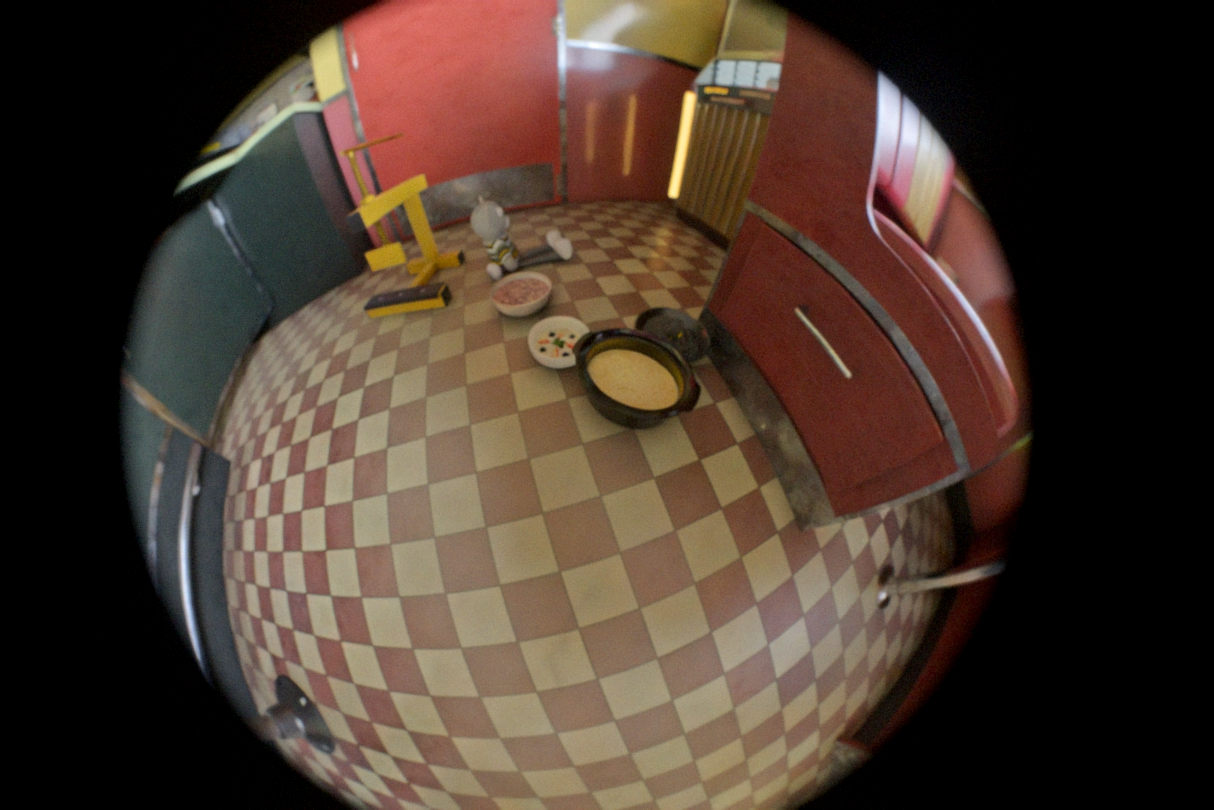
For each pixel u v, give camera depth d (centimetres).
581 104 63.8
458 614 30.6
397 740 13.2
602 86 55.5
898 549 27.2
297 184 34.4
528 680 25.5
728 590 32.0
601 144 85.0
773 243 27.2
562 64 42.5
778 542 35.1
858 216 12.9
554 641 29.3
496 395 50.7
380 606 29.3
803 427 32.4
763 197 25.3
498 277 68.6
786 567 32.5
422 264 75.5
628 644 28.9
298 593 26.0
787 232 24.8
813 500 32.3
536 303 56.8
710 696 22.0
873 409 19.2
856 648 18.1
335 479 40.4
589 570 35.1
